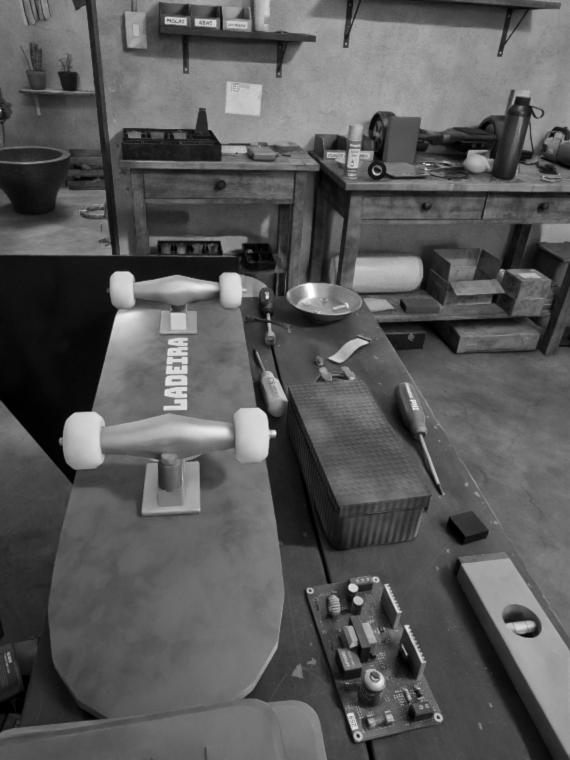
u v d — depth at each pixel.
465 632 0.512
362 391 0.718
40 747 0.291
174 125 2.366
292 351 0.933
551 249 2.821
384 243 2.833
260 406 0.795
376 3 2.266
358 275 2.572
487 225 2.887
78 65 4.549
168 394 0.716
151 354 0.801
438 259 2.620
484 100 2.549
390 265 2.600
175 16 2.018
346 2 2.245
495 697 0.463
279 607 0.492
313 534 0.601
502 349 2.687
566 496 1.868
